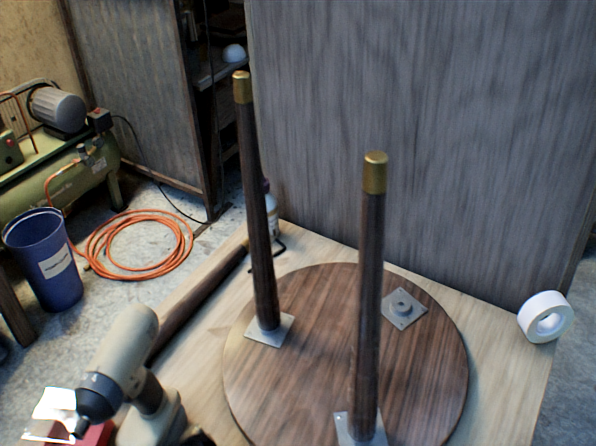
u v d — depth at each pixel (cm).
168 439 67.8
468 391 75.1
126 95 243.4
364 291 51.1
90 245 240.8
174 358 82.6
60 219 201.7
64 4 232.2
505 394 74.3
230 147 260.8
